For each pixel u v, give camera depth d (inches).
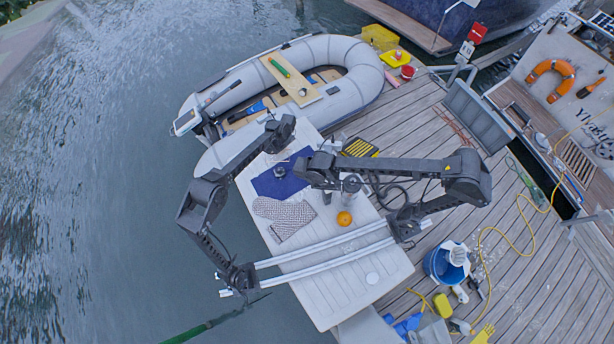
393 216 32.49
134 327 63.48
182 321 64.84
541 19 135.27
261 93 79.25
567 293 39.03
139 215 84.06
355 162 20.90
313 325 62.75
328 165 22.09
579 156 56.43
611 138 45.58
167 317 65.46
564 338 34.28
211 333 62.92
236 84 56.33
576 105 53.57
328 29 123.93
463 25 75.71
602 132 47.92
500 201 54.64
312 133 43.96
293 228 36.74
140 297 68.85
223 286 70.05
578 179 52.45
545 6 91.23
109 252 77.75
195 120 55.35
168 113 107.49
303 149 42.45
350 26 124.26
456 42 91.61
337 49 70.31
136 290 70.11
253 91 72.97
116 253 77.35
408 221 26.97
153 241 78.57
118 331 62.54
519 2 71.23
